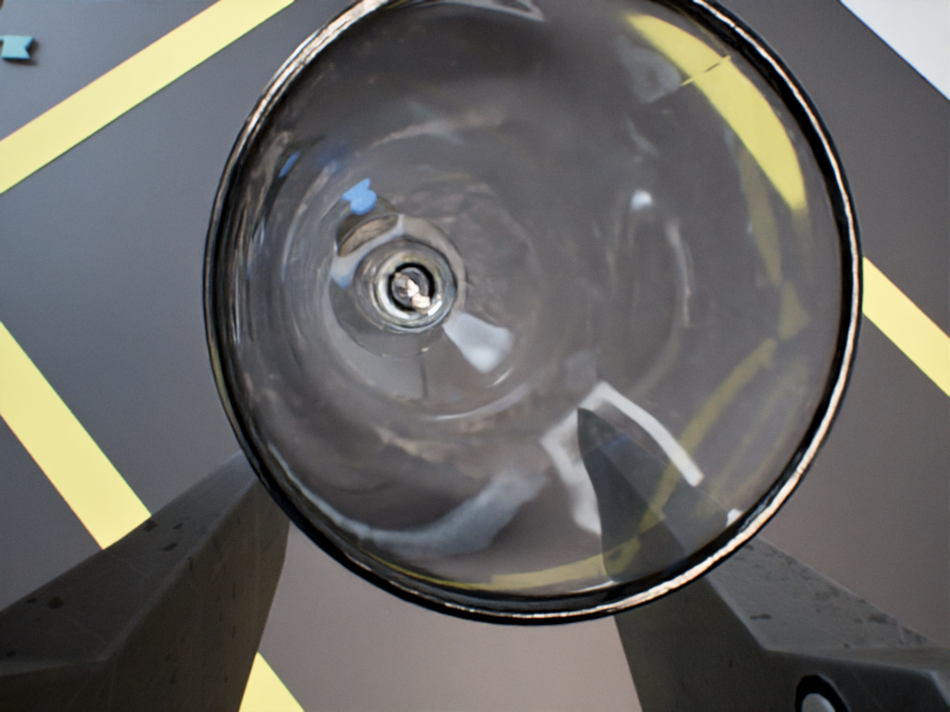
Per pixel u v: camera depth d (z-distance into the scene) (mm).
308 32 603
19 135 561
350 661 484
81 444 507
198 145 570
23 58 576
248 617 103
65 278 536
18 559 485
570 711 486
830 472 541
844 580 521
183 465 508
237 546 98
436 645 491
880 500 538
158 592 79
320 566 498
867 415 554
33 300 530
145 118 573
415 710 480
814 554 524
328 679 481
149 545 87
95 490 500
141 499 501
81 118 568
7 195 548
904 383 563
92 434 509
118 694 72
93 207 551
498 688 487
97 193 554
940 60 616
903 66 637
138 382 520
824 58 633
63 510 495
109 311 532
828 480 539
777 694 70
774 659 70
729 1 641
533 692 488
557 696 488
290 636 486
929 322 577
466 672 488
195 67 587
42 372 517
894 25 627
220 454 512
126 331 529
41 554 487
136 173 560
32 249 539
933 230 598
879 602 519
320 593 494
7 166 554
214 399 521
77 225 547
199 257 547
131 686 74
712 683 83
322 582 496
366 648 487
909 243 594
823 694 63
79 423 510
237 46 595
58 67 578
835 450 545
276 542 113
